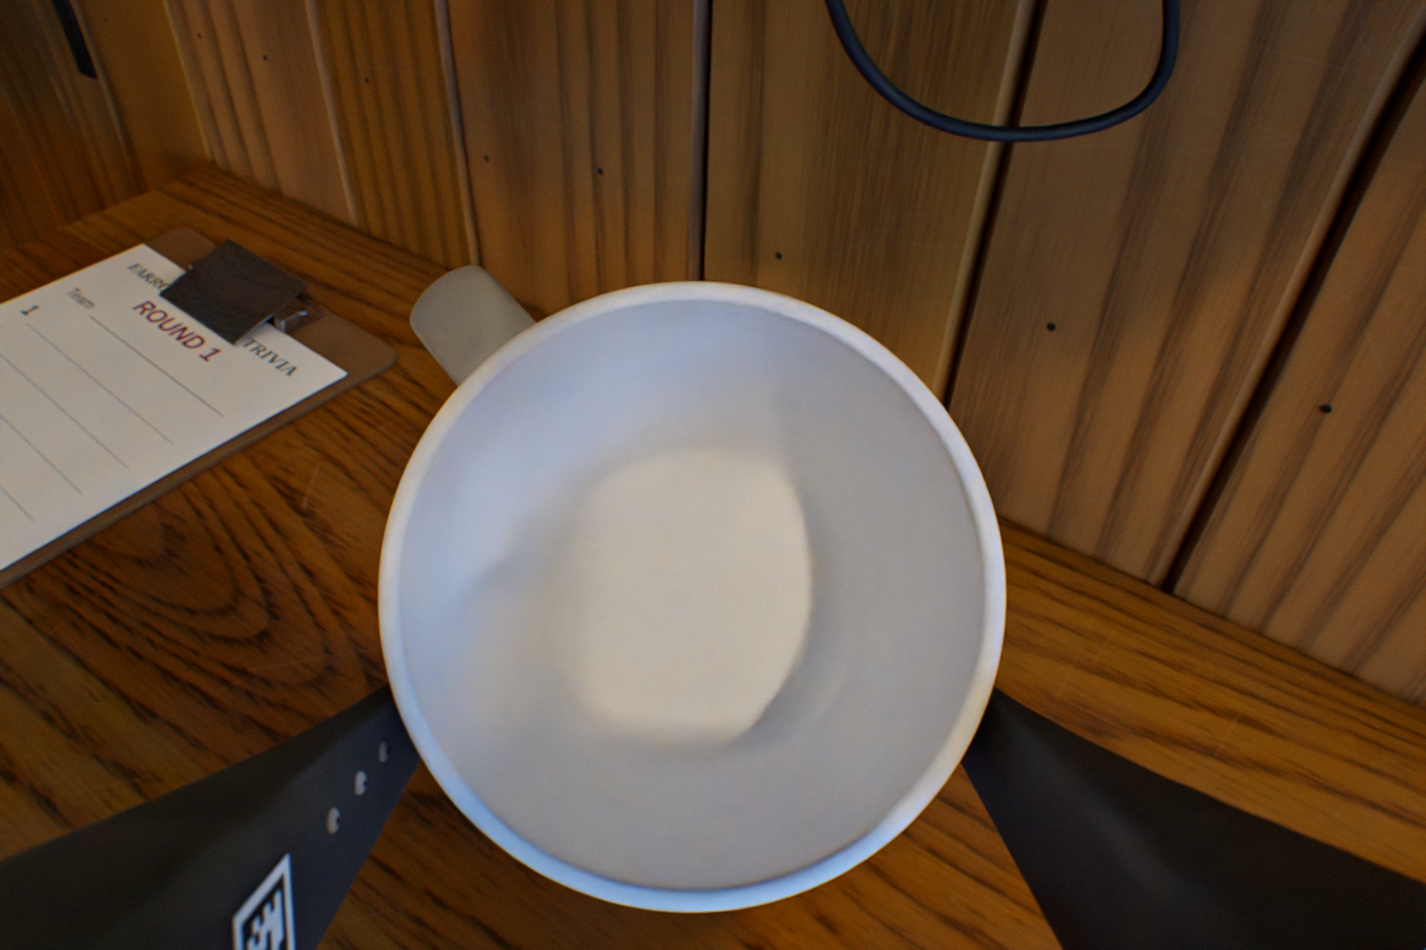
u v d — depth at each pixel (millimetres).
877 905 329
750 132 444
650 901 126
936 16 368
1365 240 323
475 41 515
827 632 204
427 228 626
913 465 156
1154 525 428
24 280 608
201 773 359
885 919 326
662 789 179
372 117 599
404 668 133
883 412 153
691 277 514
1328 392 356
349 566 437
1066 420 427
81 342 552
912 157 404
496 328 154
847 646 200
